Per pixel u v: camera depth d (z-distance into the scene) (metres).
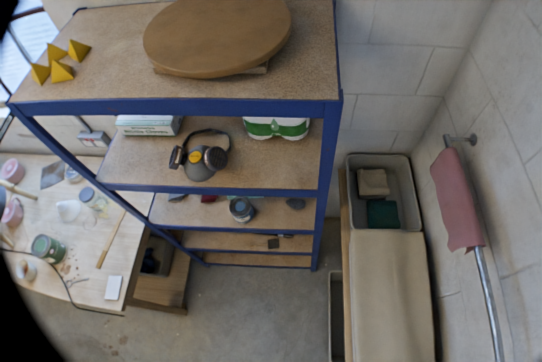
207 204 1.265
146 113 0.575
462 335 0.835
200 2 0.663
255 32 0.586
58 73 0.564
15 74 1.103
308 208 1.254
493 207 0.741
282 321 1.775
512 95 0.671
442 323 0.981
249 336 1.721
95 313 1.750
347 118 1.190
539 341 0.504
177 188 0.878
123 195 1.349
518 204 0.640
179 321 1.758
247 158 0.933
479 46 0.815
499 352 0.523
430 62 0.934
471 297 0.812
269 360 1.643
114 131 1.309
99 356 1.590
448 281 0.968
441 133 1.080
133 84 0.565
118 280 1.113
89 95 0.550
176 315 1.779
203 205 1.262
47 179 1.391
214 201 1.264
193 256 1.692
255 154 0.942
